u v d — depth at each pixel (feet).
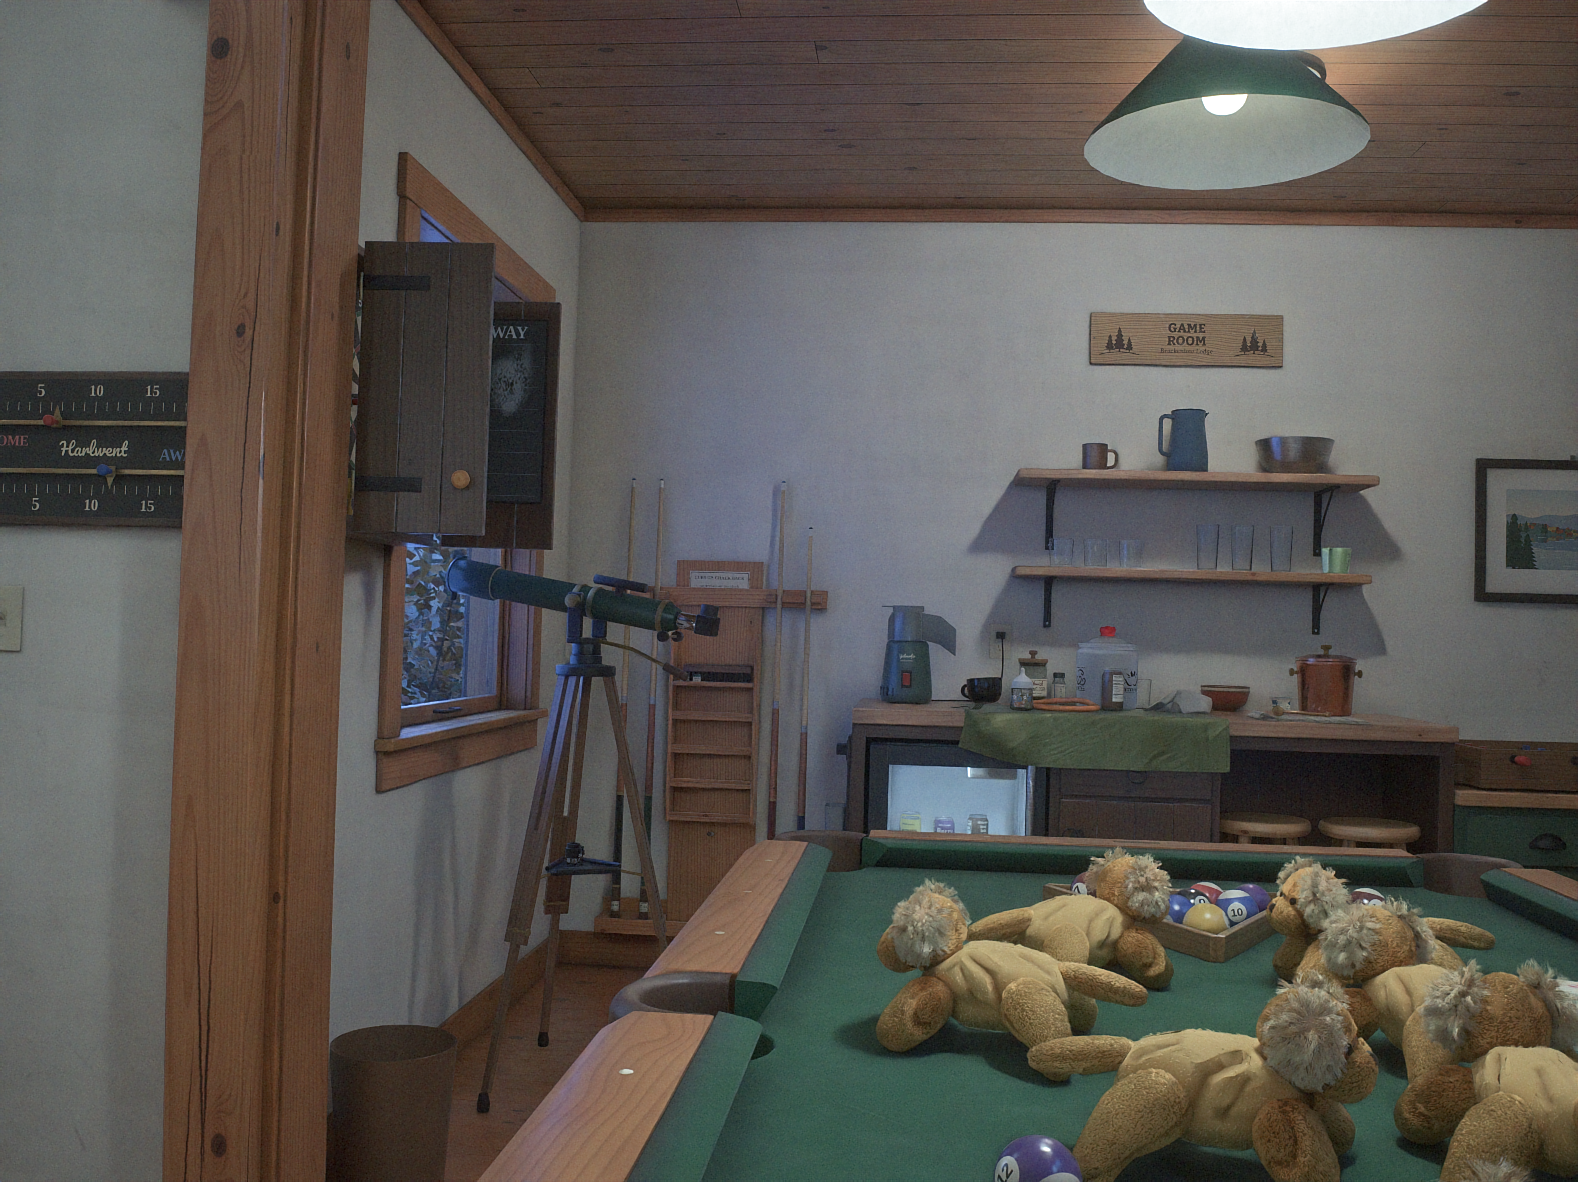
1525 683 14.440
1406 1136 3.407
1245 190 14.179
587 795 15.340
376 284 8.545
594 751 15.349
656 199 15.124
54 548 7.900
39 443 7.863
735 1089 3.363
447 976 11.741
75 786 7.839
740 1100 3.635
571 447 15.456
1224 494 14.802
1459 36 10.344
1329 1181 2.976
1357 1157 3.316
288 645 7.683
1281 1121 3.040
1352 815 14.497
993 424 15.059
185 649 7.479
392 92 10.029
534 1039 12.416
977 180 14.169
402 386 8.528
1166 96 5.164
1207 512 14.812
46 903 7.833
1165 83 5.251
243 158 7.545
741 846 15.098
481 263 8.540
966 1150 3.321
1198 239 14.918
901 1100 3.670
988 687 14.266
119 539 7.864
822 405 15.241
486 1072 10.591
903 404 15.158
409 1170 8.771
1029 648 14.941
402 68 10.202
